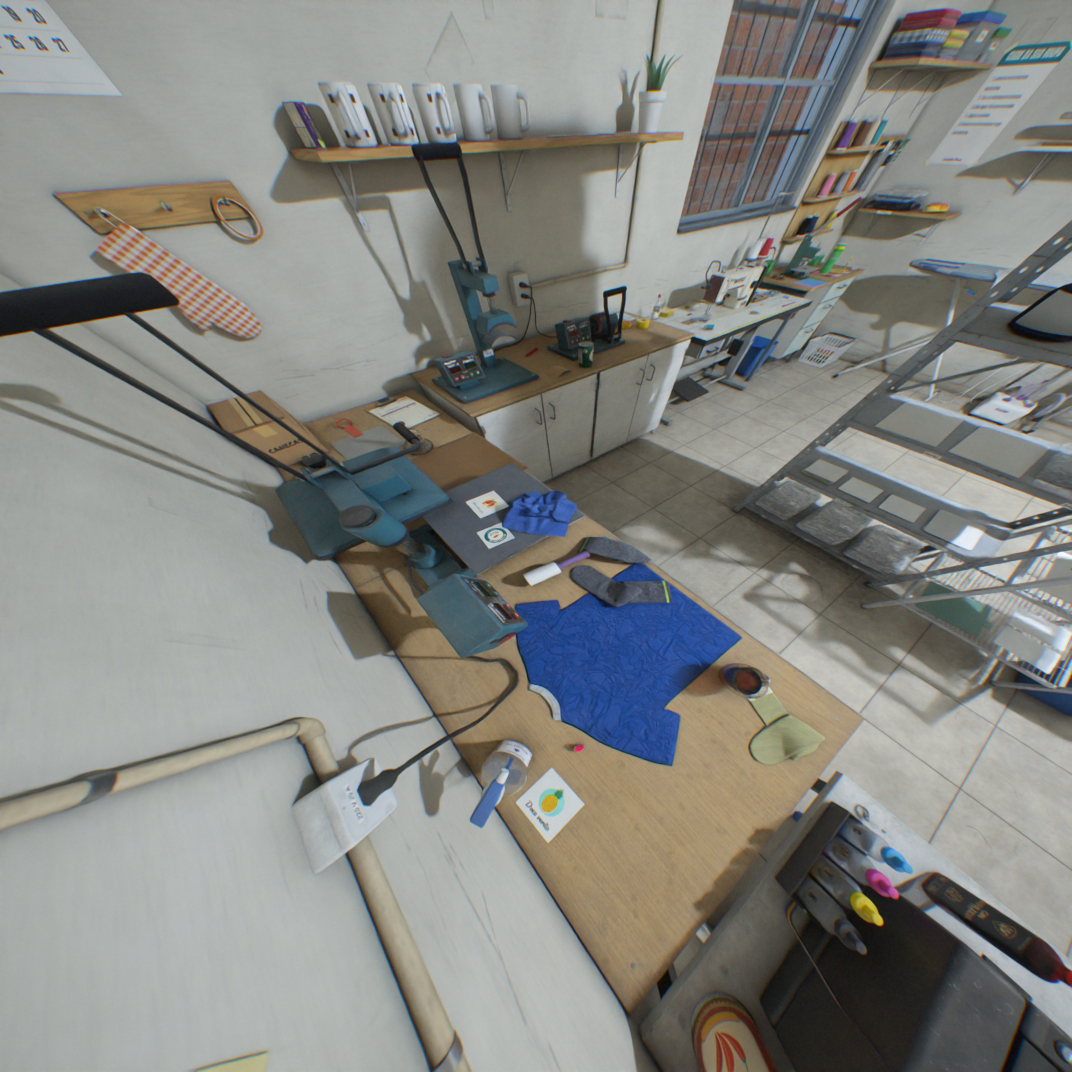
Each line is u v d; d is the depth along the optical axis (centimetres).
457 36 76.7
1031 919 89.8
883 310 251.0
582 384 138.2
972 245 202.4
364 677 55.8
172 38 59.6
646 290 174.4
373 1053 22.2
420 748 52.4
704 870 50.2
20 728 21.3
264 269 89.3
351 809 31.3
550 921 44.8
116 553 37.1
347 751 40.6
